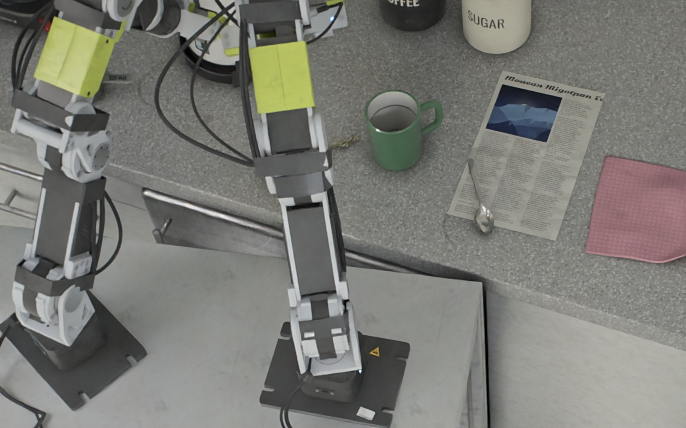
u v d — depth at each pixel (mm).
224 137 2032
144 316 1880
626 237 1903
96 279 1914
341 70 2082
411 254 1914
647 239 1900
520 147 1992
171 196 2063
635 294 1862
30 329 1803
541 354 2115
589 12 2111
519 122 2014
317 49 2105
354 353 1715
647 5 2112
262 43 1562
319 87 2068
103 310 1878
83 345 1819
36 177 2150
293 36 1562
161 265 1919
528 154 1985
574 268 1887
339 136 2021
